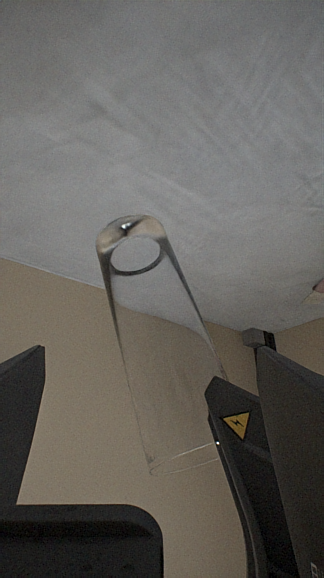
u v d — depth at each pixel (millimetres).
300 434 93
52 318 641
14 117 389
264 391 119
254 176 476
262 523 175
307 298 796
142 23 314
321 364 868
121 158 443
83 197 500
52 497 540
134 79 357
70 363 632
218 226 566
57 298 661
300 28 322
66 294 676
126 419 662
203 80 360
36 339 610
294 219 557
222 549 692
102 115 391
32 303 628
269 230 580
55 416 584
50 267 655
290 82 365
